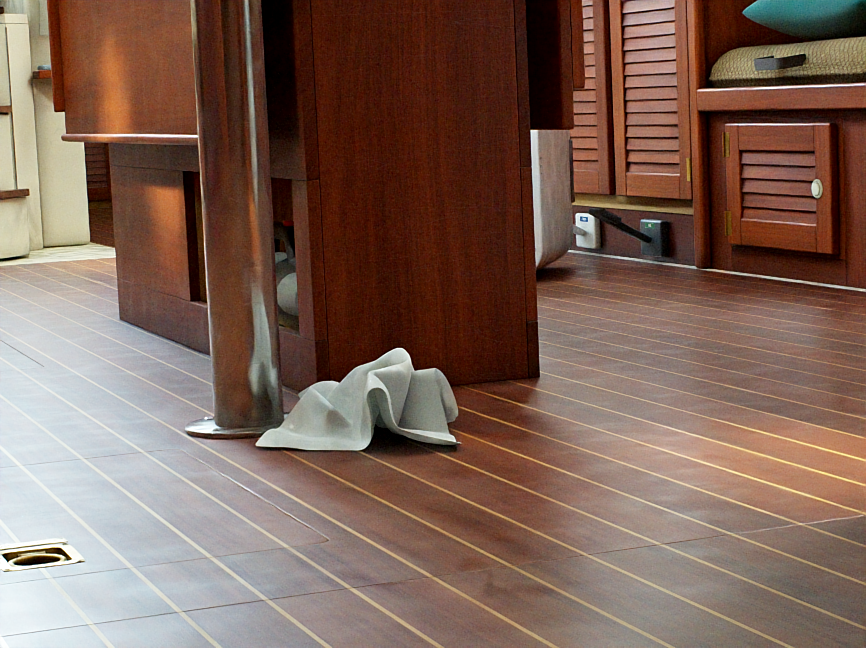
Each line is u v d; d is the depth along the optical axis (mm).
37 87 5086
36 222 5063
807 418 2047
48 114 5103
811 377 2326
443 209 2361
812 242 3368
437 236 2361
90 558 1556
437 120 2347
